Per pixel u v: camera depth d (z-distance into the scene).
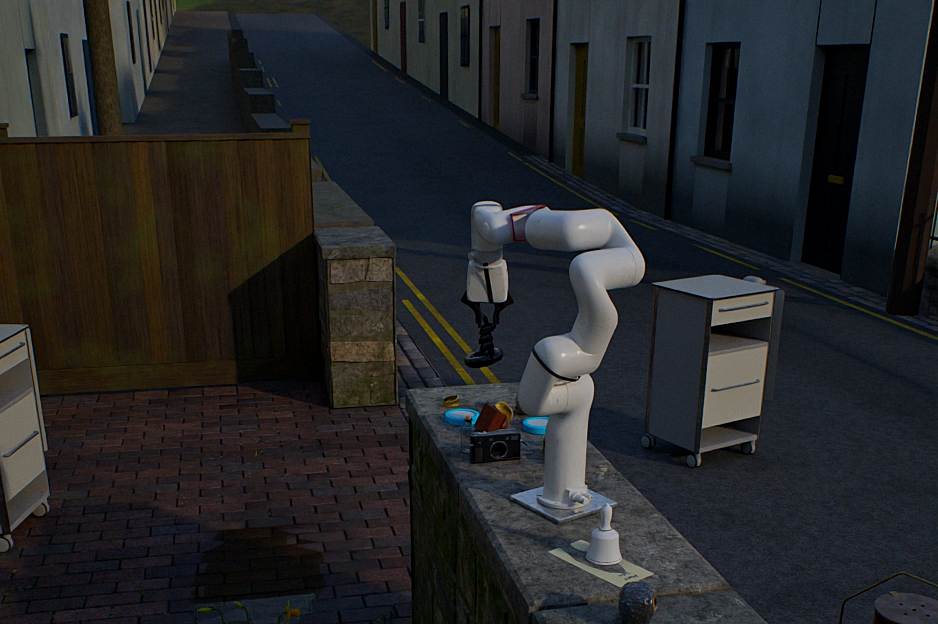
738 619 2.003
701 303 5.103
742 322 5.457
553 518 2.418
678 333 5.278
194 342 6.625
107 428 6.000
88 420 6.132
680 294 5.212
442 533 3.058
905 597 1.343
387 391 6.354
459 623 2.876
